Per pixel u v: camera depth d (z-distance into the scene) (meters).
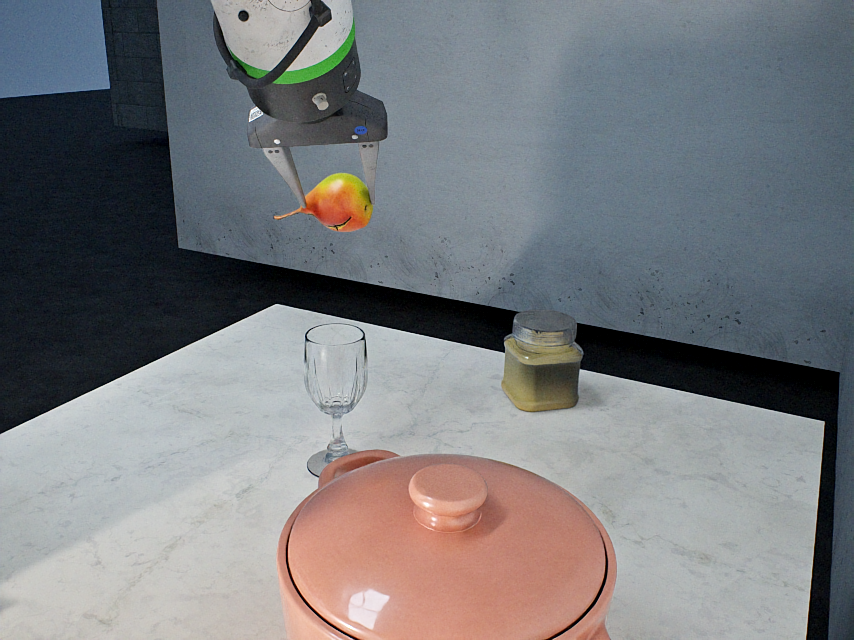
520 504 0.565
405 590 0.483
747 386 2.847
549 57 2.688
